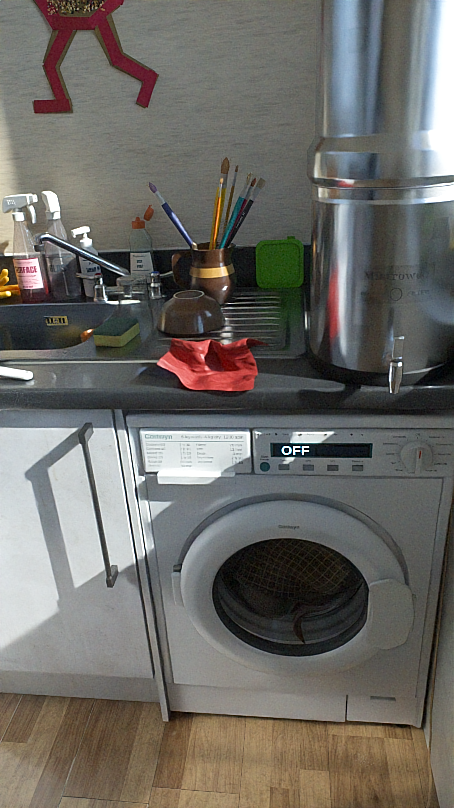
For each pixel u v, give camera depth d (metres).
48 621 1.300
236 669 1.310
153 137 1.441
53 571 1.231
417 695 1.284
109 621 1.278
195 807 1.231
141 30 1.344
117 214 1.534
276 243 1.491
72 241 1.579
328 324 0.965
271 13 1.301
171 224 1.529
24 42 1.381
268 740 1.354
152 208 1.517
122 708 1.450
